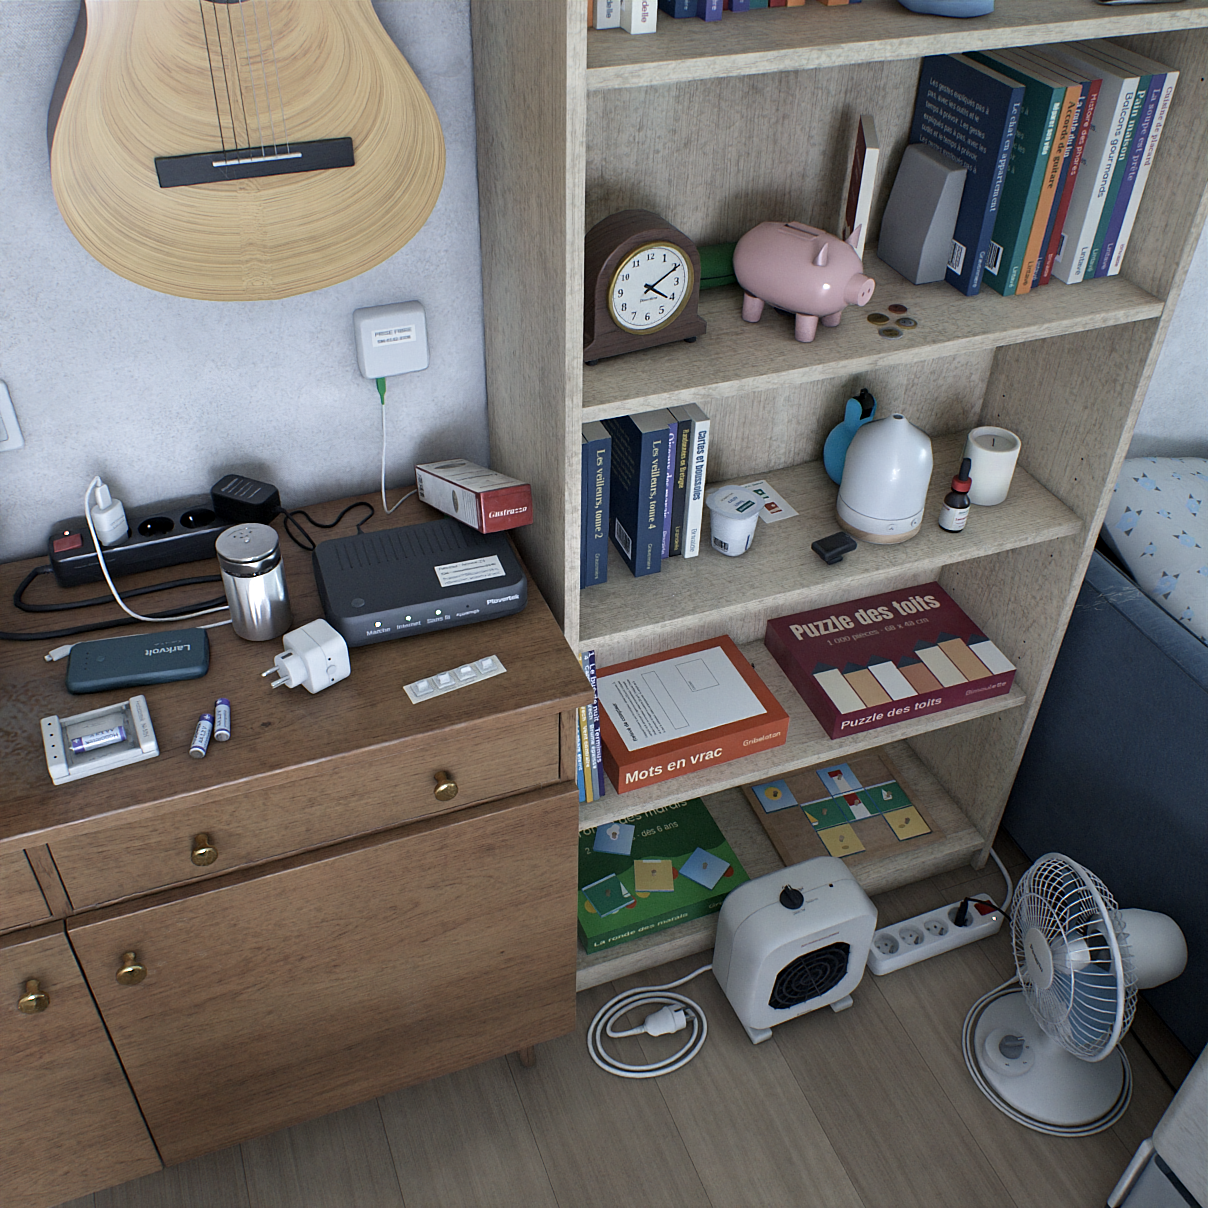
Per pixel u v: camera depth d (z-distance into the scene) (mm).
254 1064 1455
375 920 1374
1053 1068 1778
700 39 1110
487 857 1378
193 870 1252
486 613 1326
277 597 1289
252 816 1236
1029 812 1996
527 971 1543
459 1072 1796
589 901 1878
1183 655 1626
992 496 1661
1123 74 1333
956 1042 1846
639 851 1955
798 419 1693
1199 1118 1400
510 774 1337
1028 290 1447
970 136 1371
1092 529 1643
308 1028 1450
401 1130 1727
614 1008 1873
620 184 1386
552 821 1381
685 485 1508
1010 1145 1725
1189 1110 1412
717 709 1736
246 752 1189
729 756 1729
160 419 1387
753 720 1722
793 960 1875
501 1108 1755
